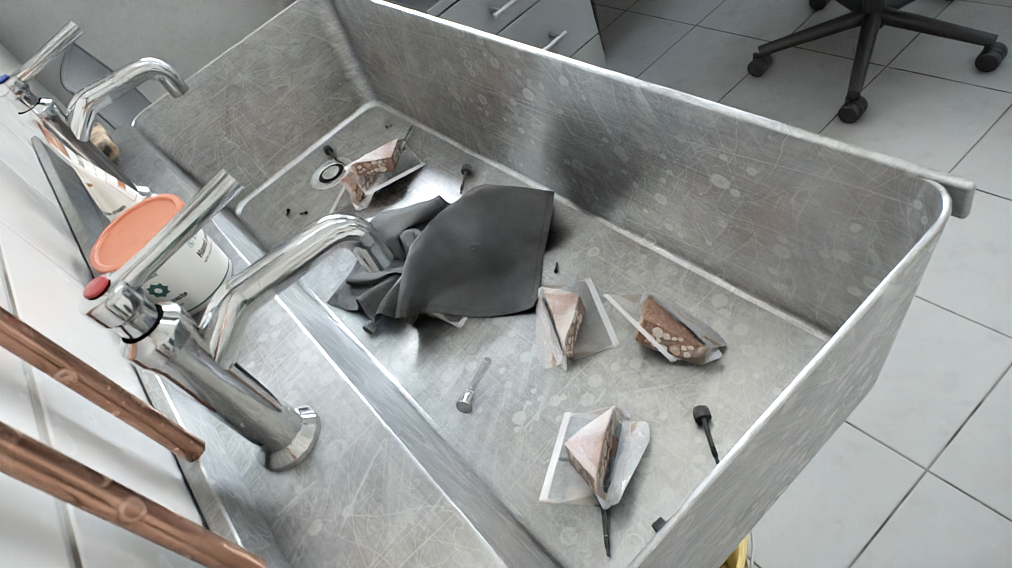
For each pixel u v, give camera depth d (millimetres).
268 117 1004
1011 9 1639
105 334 479
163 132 929
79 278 537
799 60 1795
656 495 523
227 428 470
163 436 370
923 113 1531
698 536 372
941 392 1136
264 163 1026
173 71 702
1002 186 1342
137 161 808
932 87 1571
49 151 808
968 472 1047
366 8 887
